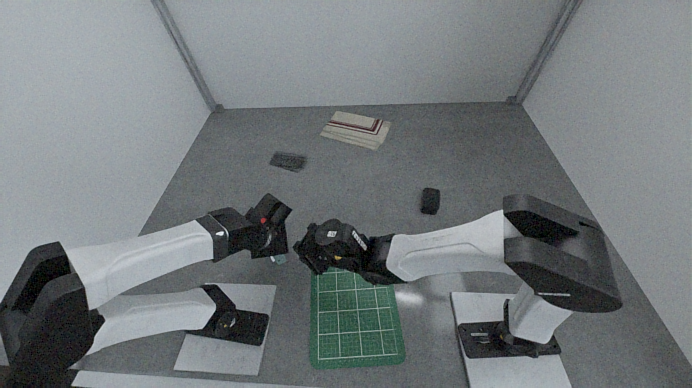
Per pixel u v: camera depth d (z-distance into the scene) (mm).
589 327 578
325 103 1162
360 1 846
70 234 622
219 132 1108
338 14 879
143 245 342
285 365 574
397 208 807
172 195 905
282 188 890
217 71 1069
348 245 424
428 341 583
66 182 613
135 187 801
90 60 665
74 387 1304
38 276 284
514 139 958
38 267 280
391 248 421
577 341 563
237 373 561
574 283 247
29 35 542
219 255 427
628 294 613
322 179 903
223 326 533
